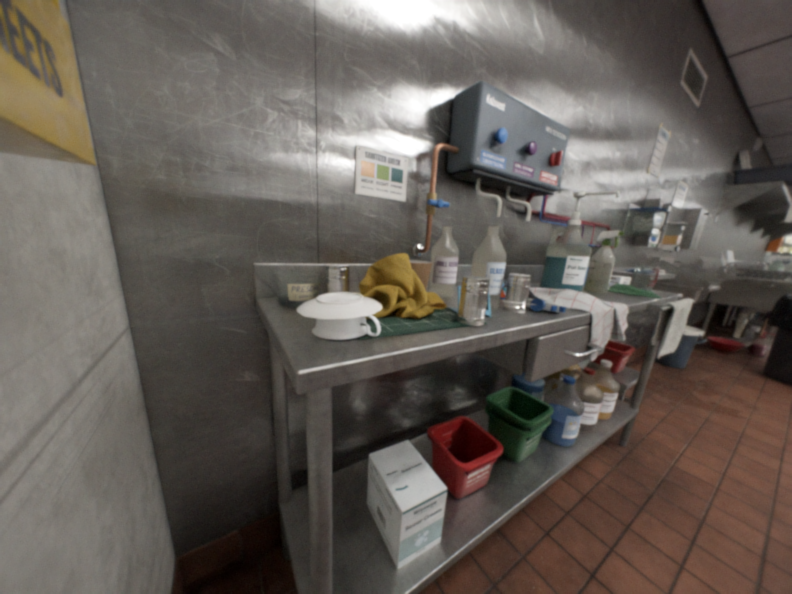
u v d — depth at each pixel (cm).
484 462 85.5
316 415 39.8
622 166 165.1
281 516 82.5
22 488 26.5
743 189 296.6
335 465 100.6
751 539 107.8
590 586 89.3
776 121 300.0
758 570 97.1
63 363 35.0
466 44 88.0
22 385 27.8
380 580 66.9
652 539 105.4
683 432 171.6
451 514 84.4
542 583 89.3
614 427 131.9
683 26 164.3
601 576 92.3
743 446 162.1
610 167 157.6
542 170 104.7
